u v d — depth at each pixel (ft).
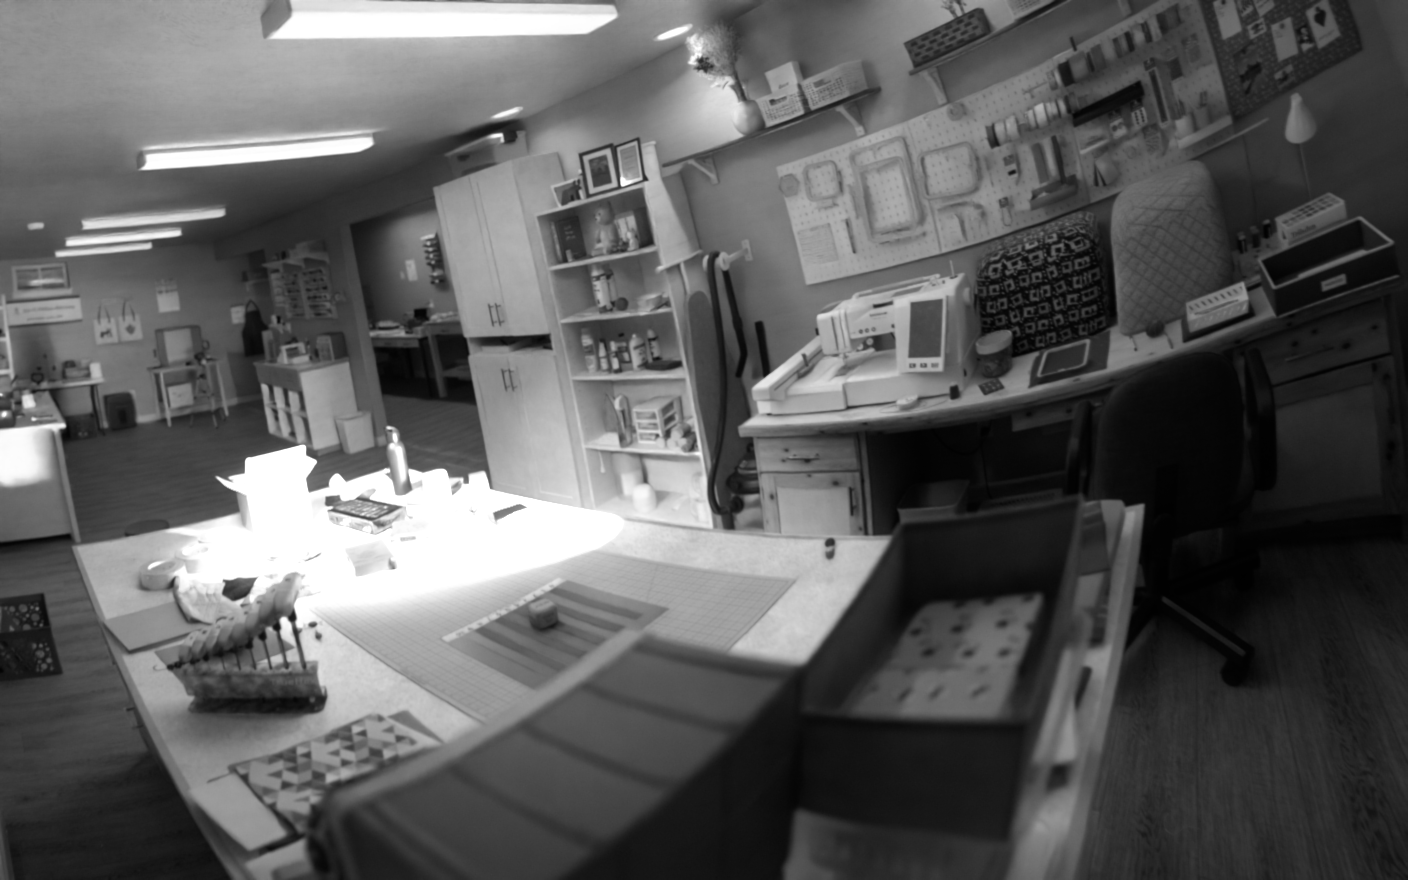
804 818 0.552
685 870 0.453
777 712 0.693
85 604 8.955
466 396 22.064
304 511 6.133
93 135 8.658
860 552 2.555
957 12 6.243
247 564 5.163
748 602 2.634
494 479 11.683
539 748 0.819
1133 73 3.993
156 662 3.402
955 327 4.712
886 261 6.805
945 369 4.628
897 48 7.000
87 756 4.532
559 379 10.555
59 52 5.756
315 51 6.951
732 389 8.372
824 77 7.947
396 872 0.538
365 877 0.614
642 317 10.461
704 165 9.451
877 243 6.960
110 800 3.730
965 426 5.234
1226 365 1.243
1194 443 1.266
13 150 8.781
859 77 7.266
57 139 8.570
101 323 27.526
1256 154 2.315
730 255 8.641
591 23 7.153
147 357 27.850
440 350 26.584
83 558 5.469
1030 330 4.229
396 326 27.590
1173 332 2.378
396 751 2.109
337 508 6.048
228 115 8.804
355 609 4.005
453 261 13.380
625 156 10.172
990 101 5.742
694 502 7.950
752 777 0.599
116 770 4.306
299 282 22.448
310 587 4.499
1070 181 4.636
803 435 5.799
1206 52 3.070
